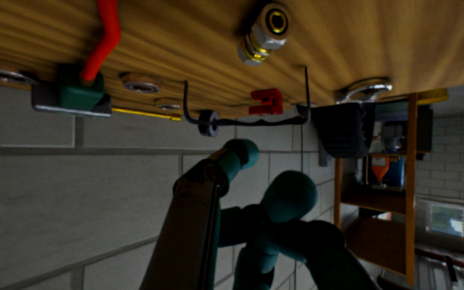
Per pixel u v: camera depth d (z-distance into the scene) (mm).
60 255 348
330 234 83
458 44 163
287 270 979
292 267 1019
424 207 4991
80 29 147
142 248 451
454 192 4651
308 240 83
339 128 977
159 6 121
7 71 206
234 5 119
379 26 138
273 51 173
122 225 420
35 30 151
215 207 68
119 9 124
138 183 442
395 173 1776
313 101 347
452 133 4675
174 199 69
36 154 325
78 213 364
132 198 434
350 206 1931
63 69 204
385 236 1787
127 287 430
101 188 390
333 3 117
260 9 122
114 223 408
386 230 1922
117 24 125
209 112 441
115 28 126
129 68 215
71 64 208
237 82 256
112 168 404
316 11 123
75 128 360
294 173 85
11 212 307
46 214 334
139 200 445
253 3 117
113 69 218
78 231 365
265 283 97
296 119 333
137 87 257
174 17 130
